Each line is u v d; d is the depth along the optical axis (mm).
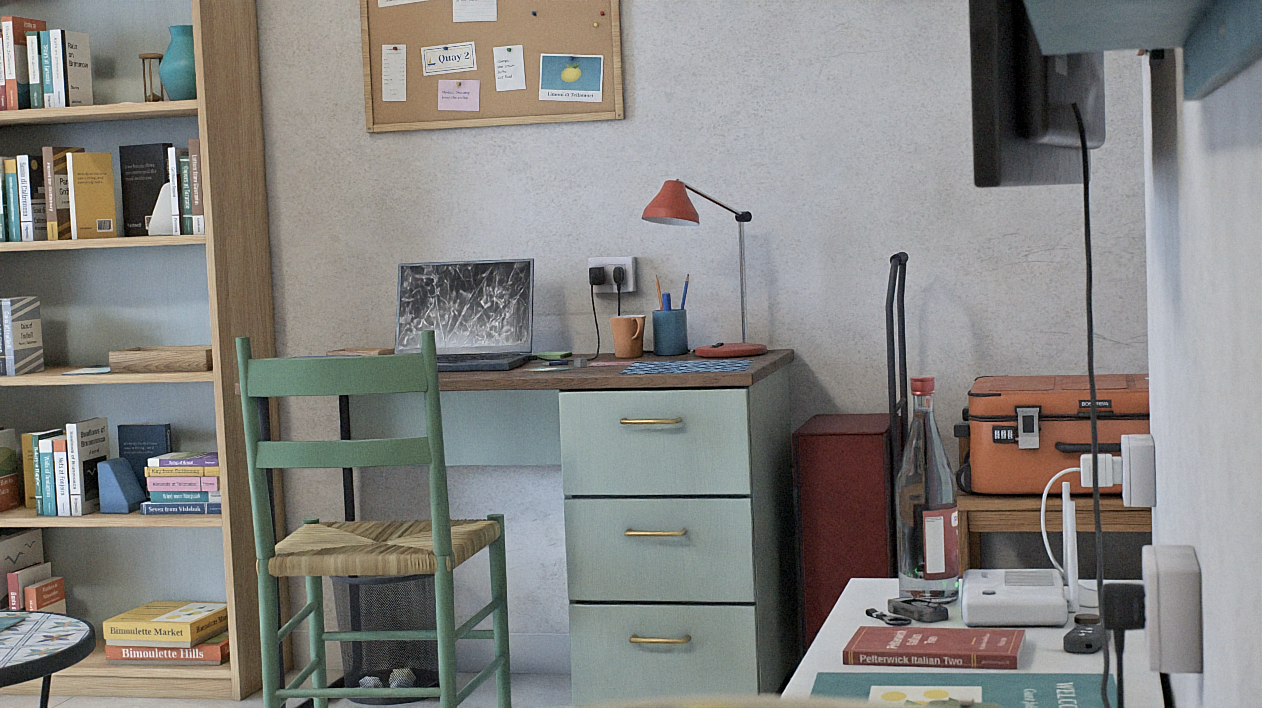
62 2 4545
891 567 3853
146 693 4338
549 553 4395
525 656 4419
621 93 4248
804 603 3904
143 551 4616
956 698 1933
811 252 4195
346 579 4164
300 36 4432
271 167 4476
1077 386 3735
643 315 4175
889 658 2116
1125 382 3772
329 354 4308
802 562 3897
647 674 3782
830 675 2046
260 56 4459
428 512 4456
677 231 4261
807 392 4223
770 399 3940
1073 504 2285
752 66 4191
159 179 4396
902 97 4120
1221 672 1212
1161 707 1906
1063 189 4057
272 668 3525
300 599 4551
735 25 4192
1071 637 2140
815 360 4213
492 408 4326
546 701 4160
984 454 3709
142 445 4507
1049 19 1022
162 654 4348
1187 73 1211
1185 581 1414
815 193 4182
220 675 4281
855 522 3865
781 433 4070
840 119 4155
